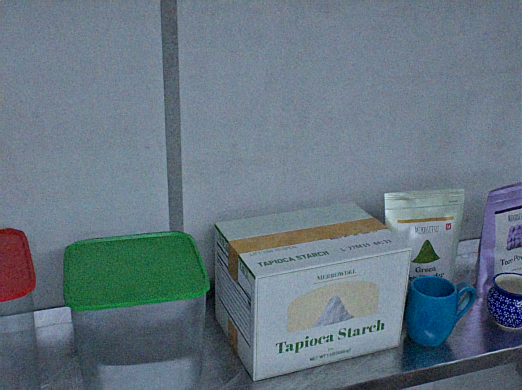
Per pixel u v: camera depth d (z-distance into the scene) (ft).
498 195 4.152
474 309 4.256
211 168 3.967
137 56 3.555
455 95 4.359
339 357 3.727
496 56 4.346
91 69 3.500
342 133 4.180
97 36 3.444
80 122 3.592
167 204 3.963
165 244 3.703
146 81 3.625
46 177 3.648
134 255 3.579
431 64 4.201
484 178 4.729
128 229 3.941
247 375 3.609
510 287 4.215
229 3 3.610
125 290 3.253
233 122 3.897
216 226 3.811
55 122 3.546
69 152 3.636
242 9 3.648
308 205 4.309
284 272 3.346
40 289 3.901
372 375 3.631
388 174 4.428
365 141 4.263
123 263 3.497
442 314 3.734
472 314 4.202
